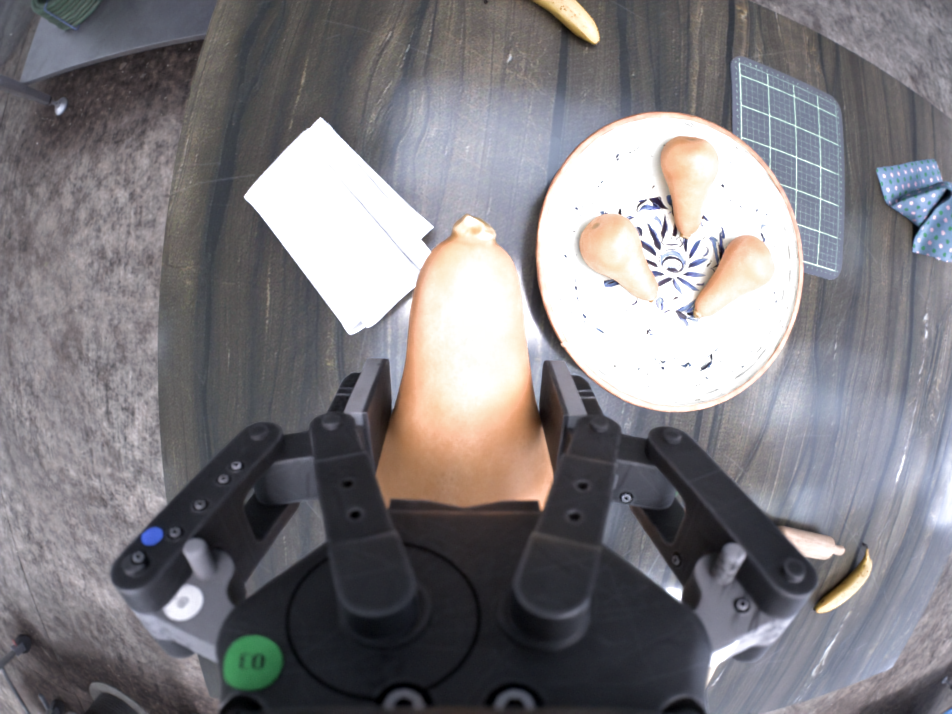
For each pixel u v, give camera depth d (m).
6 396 1.303
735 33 0.481
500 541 0.081
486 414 0.132
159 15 0.902
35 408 1.314
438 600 0.068
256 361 0.534
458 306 0.122
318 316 0.529
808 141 0.504
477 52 0.486
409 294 0.528
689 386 0.505
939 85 1.184
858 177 0.513
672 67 0.491
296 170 0.471
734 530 0.079
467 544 0.080
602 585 0.071
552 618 0.057
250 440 0.104
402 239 0.471
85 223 1.223
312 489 0.112
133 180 1.211
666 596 0.068
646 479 0.109
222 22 0.464
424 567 0.075
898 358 0.557
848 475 0.582
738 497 0.088
